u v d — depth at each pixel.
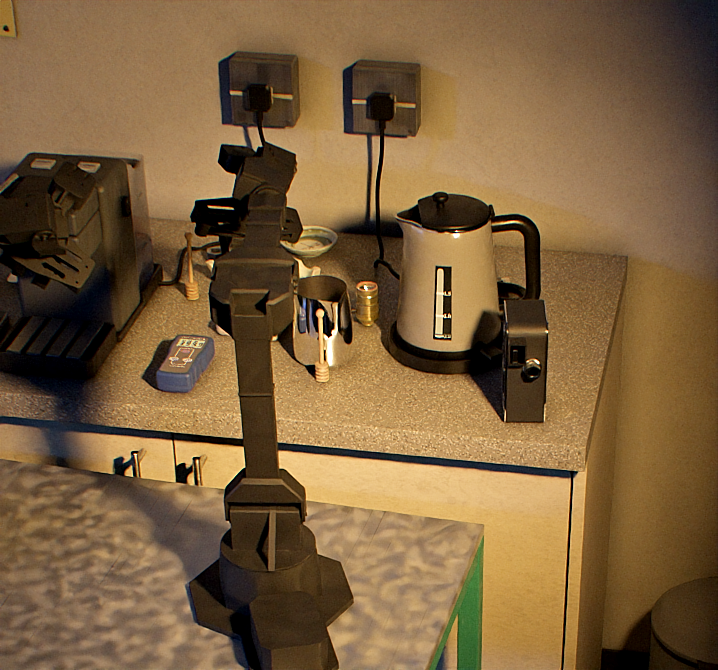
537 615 2.817
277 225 2.308
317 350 2.739
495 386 2.725
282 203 2.342
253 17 2.970
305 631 2.305
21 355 2.715
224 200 2.522
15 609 2.430
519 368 2.585
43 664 2.336
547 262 3.060
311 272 2.962
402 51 2.962
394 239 3.126
